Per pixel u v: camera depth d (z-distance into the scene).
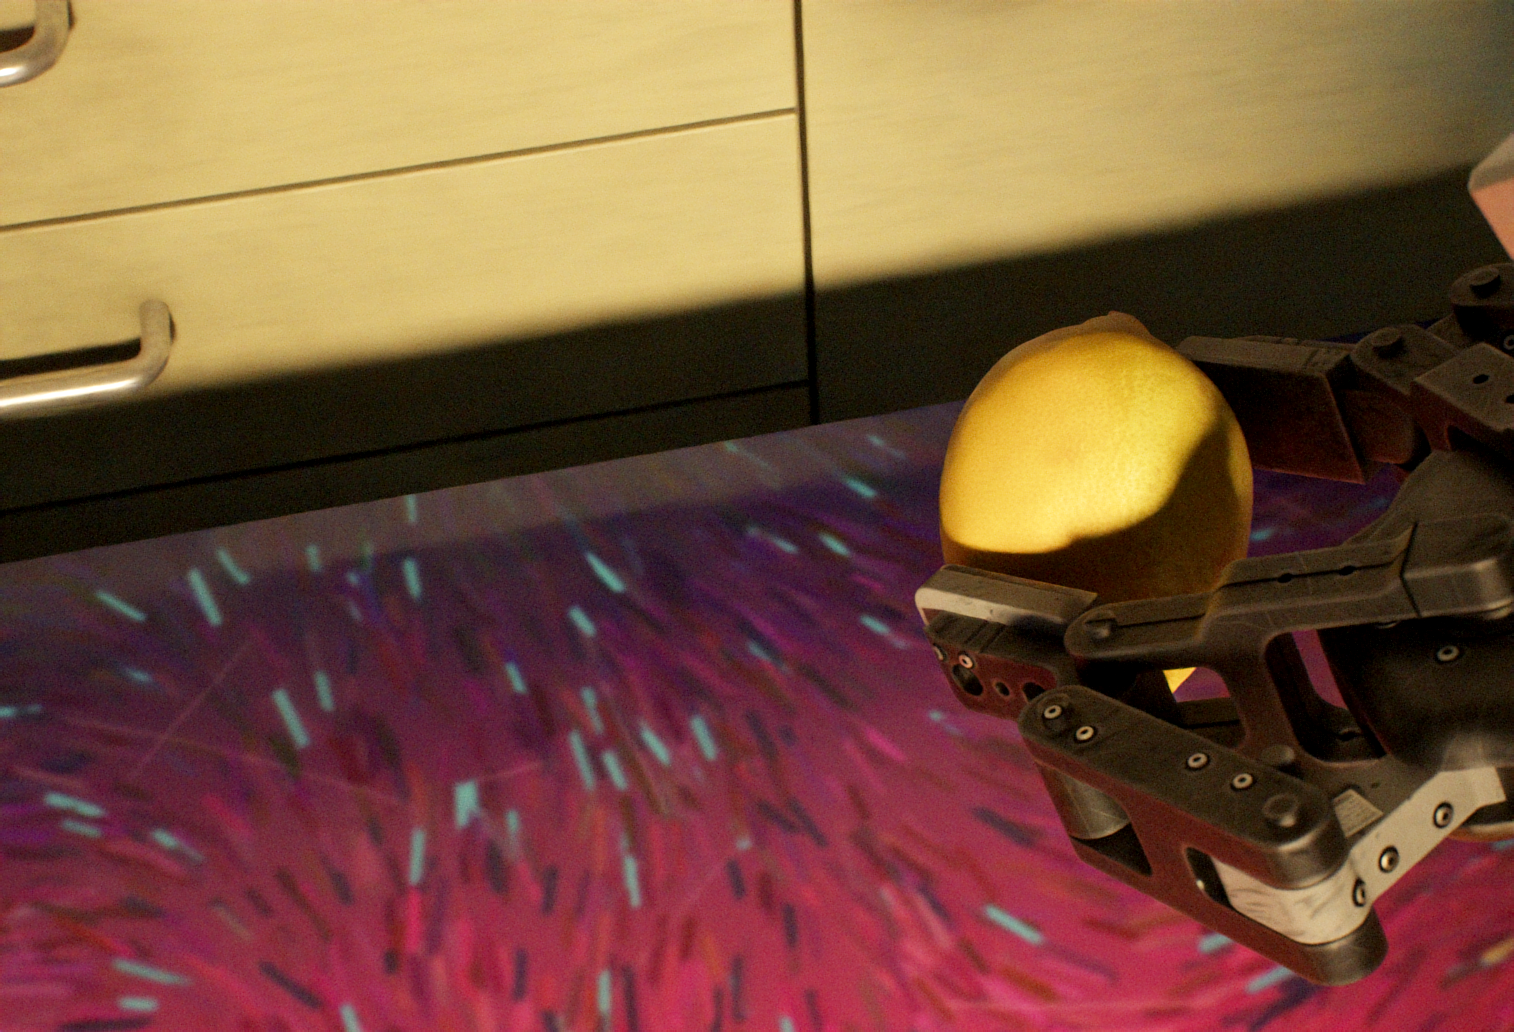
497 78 0.900
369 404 1.009
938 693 0.775
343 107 0.898
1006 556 0.433
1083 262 1.020
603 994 0.719
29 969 0.732
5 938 0.738
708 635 0.791
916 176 0.969
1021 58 0.935
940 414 0.841
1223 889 0.367
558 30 0.889
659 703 0.777
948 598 0.429
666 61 0.907
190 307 0.955
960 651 0.422
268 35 0.870
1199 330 1.062
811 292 1.012
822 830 0.748
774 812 0.752
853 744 0.765
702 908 0.734
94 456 1.004
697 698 0.777
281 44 0.874
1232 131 0.981
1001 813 0.749
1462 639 0.365
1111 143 0.974
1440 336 0.439
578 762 0.765
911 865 0.739
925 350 1.041
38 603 0.809
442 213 0.942
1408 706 0.358
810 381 1.072
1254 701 0.390
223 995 0.724
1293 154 0.996
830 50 0.917
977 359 1.051
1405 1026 0.704
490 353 0.999
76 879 0.749
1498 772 0.355
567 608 0.800
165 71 0.874
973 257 1.007
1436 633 0.368
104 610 0.807
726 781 0.759
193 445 1.009
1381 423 0.437
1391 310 1.073
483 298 0.977
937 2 0.909
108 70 0.870
